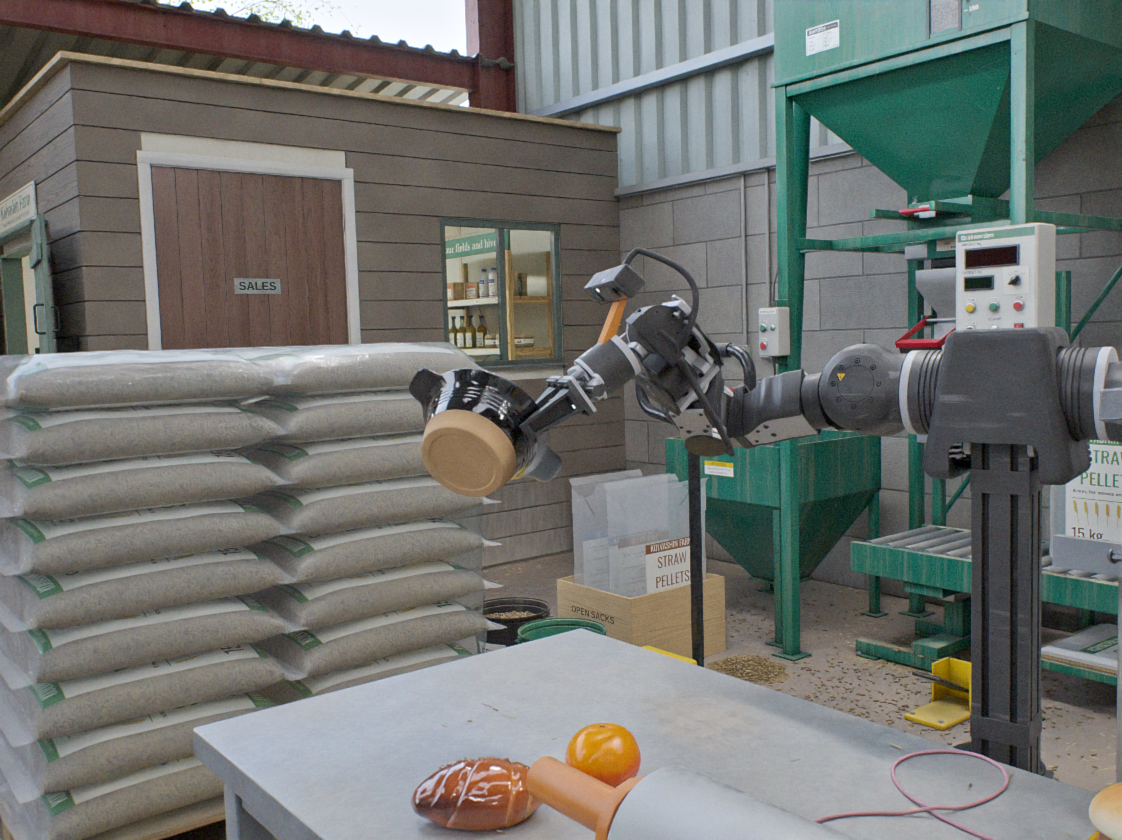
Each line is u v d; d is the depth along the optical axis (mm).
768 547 4274
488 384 1144
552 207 5773
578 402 1114
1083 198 3979
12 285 5653
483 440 1113
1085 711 3297
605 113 6566
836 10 3560
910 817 859
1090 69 3421
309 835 879
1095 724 3188
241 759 1023
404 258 5203
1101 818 743
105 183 4307
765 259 5241
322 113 4895
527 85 7186
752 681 3664
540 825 865
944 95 3386
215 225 4603
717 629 4007
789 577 3908
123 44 6261
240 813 1080
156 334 4450
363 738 1068
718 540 4508
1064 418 1058
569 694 1181
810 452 4128
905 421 1167
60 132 4396
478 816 844
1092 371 1044
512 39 7268
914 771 948
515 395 1144
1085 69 3406
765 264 5243
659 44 6173
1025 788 906
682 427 1302
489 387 1144
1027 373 1064
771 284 5222
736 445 1338
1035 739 1145
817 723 1071
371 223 5080
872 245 3828
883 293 4711
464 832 857
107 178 4311
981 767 952
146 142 4420
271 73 6985
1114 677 3182
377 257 5108
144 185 4392
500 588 5172
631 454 6157
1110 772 2845
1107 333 3945
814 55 3645
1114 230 3493
